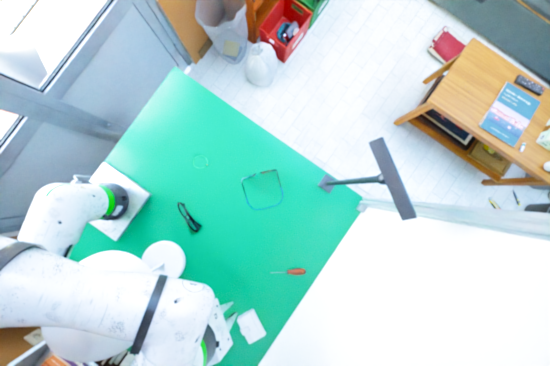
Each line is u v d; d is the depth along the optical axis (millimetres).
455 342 330
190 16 1350
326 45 1687
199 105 890
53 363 1080
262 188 879
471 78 1252
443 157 1658
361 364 450
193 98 891
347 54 1685
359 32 1691
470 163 1529
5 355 1158
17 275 299
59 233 628
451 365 317
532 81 1234
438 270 426
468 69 1253
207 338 488
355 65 1682
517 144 1239
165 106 890
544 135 1216
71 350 454
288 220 874
